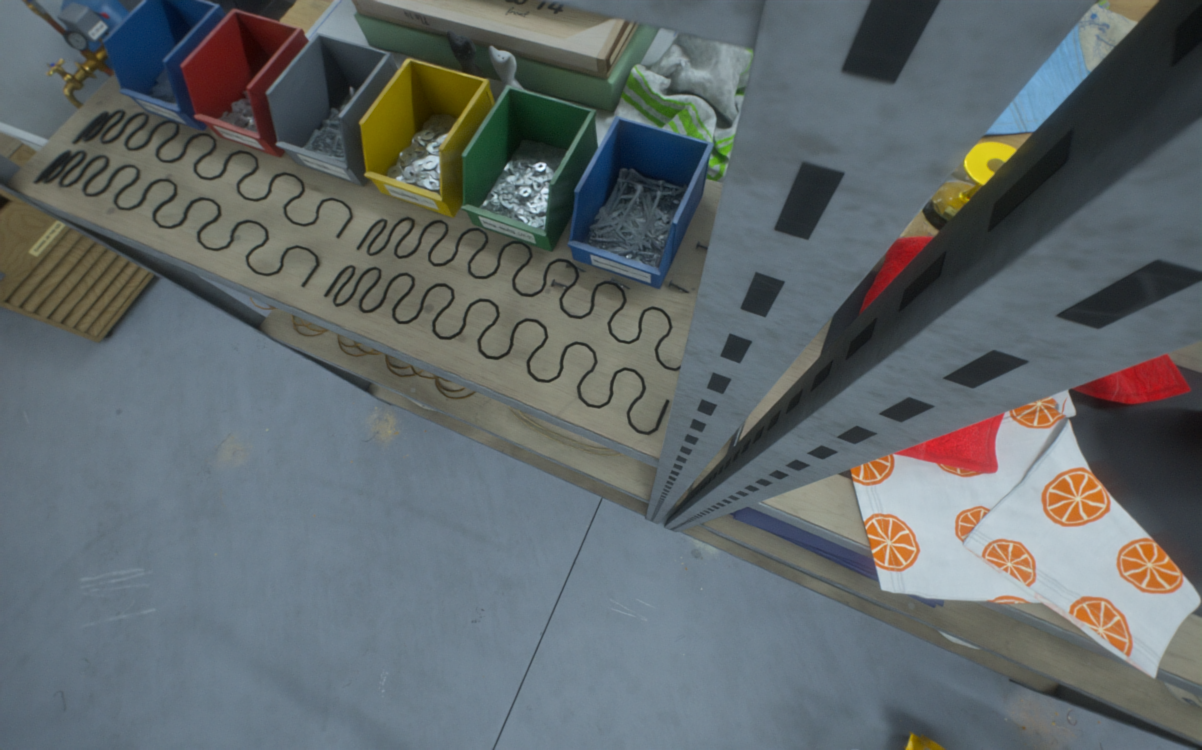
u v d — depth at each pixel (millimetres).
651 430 456
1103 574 392
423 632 1313
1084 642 394
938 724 1171
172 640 1348
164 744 1266
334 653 1310
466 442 1480
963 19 61
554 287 520
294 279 545
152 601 1386
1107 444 429
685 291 505
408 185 535
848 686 1209
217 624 1354
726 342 167
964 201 538
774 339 152
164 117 642
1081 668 742
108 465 1532
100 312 1620
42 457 1556
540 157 557
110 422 1581
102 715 1298
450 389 961
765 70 77
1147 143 67
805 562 816
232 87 617
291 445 1514
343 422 1528
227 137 616
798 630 1256
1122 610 385
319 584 1372
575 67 699
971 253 109
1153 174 67
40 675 1341
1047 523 404
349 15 856
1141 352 97
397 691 1271
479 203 544
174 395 1598
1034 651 753
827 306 126
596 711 1226
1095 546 398
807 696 1207
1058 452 396
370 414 1531
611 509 1387
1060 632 397
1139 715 719
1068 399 437
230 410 1567
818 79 75
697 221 535
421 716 1248
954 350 120
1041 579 395
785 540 829
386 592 1353
